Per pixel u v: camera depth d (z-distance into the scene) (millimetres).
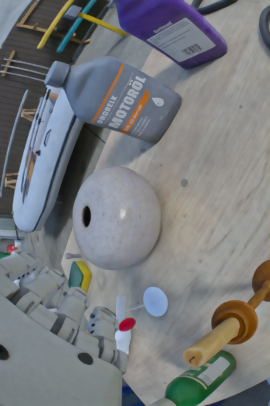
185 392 157
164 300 338
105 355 68
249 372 190
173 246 343
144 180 317
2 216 4873
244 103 259
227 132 282
